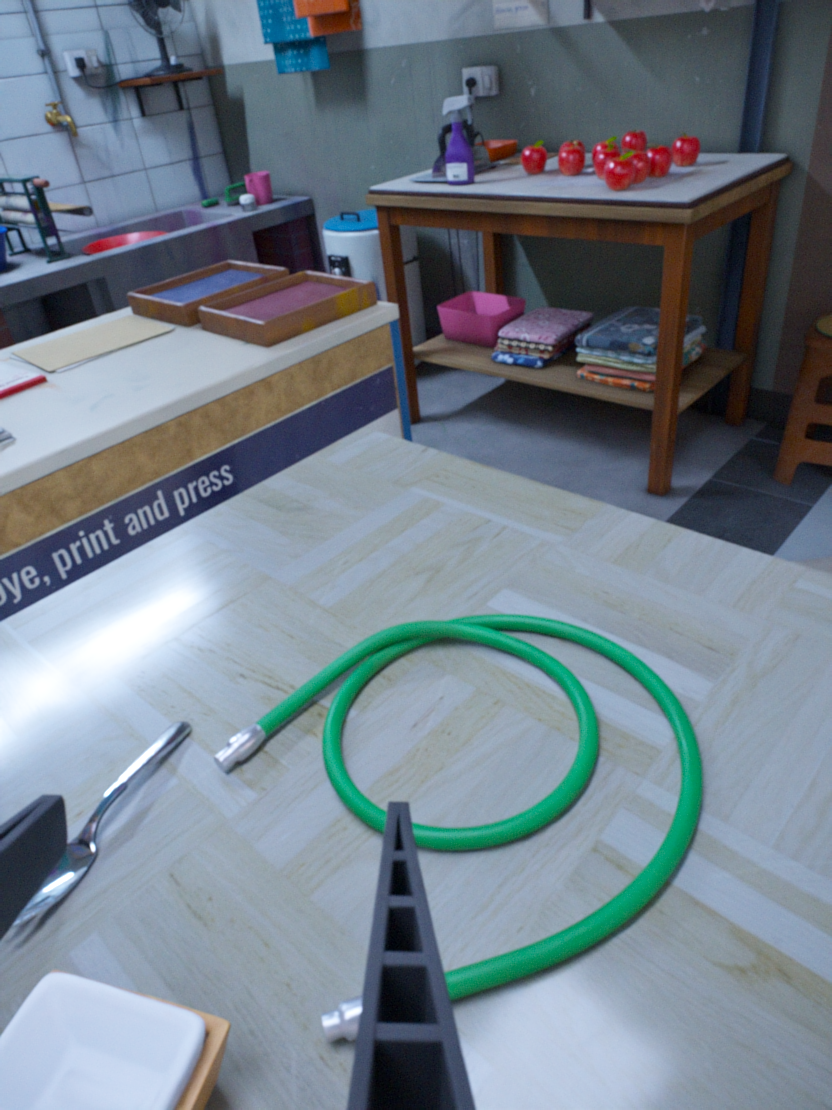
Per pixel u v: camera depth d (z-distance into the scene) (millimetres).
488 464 2491
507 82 2567
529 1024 357
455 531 712
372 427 1153
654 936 385
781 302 2321
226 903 424
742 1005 354
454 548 689
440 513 741
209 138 3611
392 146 3009
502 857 430
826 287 2219
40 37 2958
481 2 2496
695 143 2060
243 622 632
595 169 2055
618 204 1874
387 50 2817
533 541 685
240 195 3455
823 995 354
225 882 435
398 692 546
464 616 608
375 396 1137
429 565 671
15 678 603
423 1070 89
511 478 782
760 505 2128
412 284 2981
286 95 3251
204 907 424
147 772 509
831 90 1989
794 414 2110
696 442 2466
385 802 469
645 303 2616
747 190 1952
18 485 795
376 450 868
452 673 556
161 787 497
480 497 758
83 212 2869
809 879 401
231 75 3411
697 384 2235
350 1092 81
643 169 1942
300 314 1036
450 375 3159
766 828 428
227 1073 354
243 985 386
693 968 370
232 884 434
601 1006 360
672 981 366
